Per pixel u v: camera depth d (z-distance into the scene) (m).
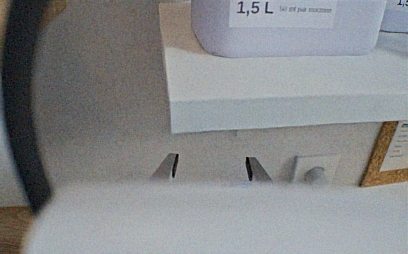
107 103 0.440
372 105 0.194
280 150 0.534
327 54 0.238
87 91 0.426
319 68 0.217
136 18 0.383
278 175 0.566
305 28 0.220
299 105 0.185
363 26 0.227
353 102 0.190
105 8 0.370
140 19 0.384
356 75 0.211
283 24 0.214
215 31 0.215
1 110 0.055
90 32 0.383
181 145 0.498
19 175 0.061
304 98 0.183
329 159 0.549
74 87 0.419
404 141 0.558
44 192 0.065
